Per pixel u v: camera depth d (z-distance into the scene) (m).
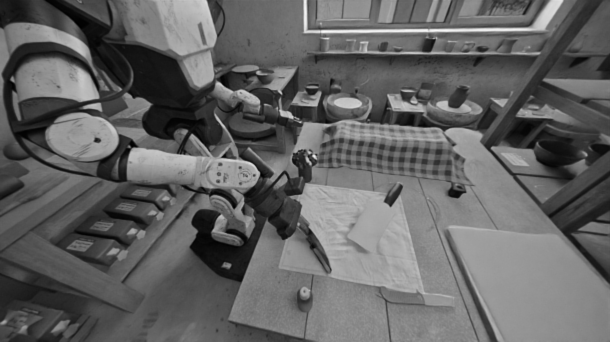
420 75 2.351
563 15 1.828
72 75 0.323
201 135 0.705
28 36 0.298
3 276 1.098
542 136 2.446
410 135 0.871
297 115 2.893
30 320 0.934
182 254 1.400
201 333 1.062
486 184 0.754
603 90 0.708
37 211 0.712
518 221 0.628
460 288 0.488
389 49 2.240
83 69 0.339
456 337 0.418
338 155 0.853
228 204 0.904
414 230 0.612
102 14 0.369
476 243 0.555
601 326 0.412
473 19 2.096
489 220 0.634
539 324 0.417
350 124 0.942
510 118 0.913
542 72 0.782
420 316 0.447
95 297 0.943
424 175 0.798
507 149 1.024
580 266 0.503
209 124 0.707
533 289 0.466
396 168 0.833
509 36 1.986
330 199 0.714
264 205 0.476
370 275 0.514
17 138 0.342
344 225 0.630
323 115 2.921
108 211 1.369
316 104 2.081
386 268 0.526
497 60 2.127
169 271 1.313
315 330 0.432
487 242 0.557
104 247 1.154
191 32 0.521
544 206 0.700
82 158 0.300
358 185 0.767
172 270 1.317
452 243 0.562
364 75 2.464
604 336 0.401
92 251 1.137
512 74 2.183
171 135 0.734
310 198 0.720
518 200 0.692
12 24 0.295
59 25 0.320
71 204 0.821
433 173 0.800
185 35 0.505
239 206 1.003
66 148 0.292
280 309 0.463
